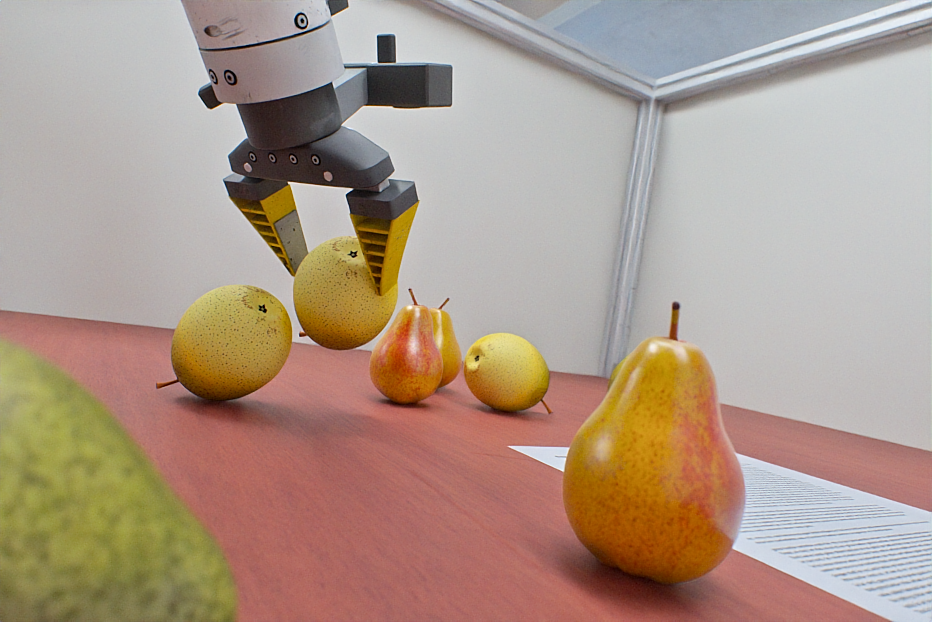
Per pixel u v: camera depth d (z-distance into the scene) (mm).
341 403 502
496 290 1214
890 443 881
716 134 1233
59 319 805
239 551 197
